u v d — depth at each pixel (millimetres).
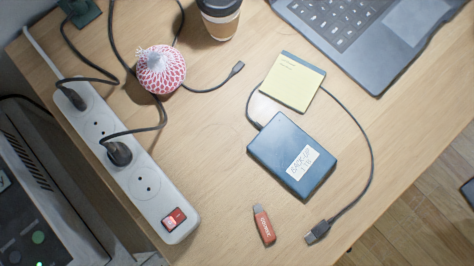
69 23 671
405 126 610
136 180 555
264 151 590
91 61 650
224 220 577
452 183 1314
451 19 660
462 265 1241
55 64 650
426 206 1296
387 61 627
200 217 579
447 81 629
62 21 672
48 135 831
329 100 624
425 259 1250
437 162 1335
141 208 546
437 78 631
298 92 619
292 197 584
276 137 596
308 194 573
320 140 607
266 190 588
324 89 625
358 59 629
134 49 655
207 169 598
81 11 659
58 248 540
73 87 597
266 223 567
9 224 550
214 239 570
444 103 619
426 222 1282
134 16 671
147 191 551
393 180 588
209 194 588
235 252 565
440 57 641
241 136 611
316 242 566
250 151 593
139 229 944
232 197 586
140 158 565
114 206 891
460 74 632
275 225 574
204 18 585
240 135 611
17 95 768
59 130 977
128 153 553
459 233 1269
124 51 654
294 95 618
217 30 606
